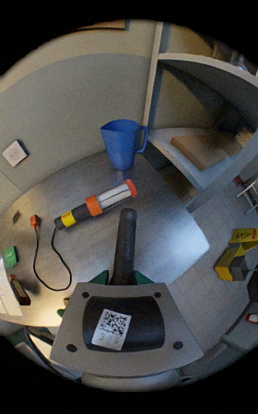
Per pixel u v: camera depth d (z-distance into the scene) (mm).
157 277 256
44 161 310
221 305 717
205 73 100
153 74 177
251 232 839
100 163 415
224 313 629
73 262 254
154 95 295
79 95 186
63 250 265
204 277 947
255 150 106
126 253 136
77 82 138
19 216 284
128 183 304
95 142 397
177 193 751
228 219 1303
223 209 1374
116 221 319
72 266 248
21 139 170
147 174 403
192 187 790
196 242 304
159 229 317
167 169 887
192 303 801
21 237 251
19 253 223
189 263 275
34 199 325
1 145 112
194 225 329
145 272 261
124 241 145
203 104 395
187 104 381
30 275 200
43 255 245
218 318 608
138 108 338
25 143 193
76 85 147
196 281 931
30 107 111
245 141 482
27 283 181
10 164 192
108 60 100
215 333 447
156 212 340
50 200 330
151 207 346
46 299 177
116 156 337
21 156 208
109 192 299
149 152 646
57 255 255
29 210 302
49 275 221
